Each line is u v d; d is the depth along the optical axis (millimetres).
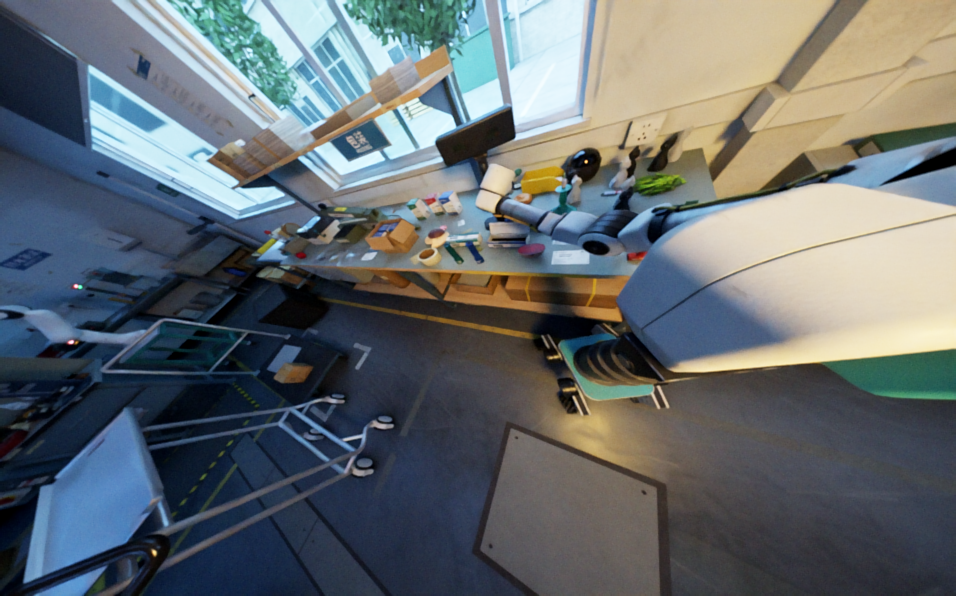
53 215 2315
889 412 679
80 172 2206
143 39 780
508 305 1236
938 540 545
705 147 683
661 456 799
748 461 722
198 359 2677
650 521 721
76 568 364
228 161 1033
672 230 98
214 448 1660
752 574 606
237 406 1857
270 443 1497
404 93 541
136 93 1029
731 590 603
